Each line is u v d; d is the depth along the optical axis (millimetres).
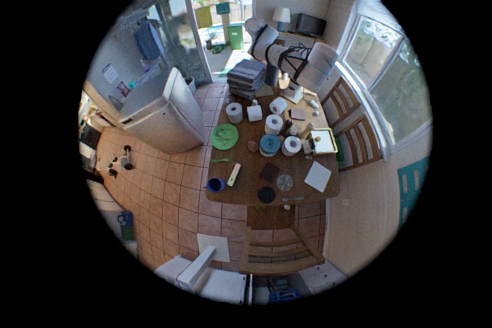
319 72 297
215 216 1011
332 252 539
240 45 2935
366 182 563
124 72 780
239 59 2715
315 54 278
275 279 499
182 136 1108
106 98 552
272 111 829
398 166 290
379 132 508
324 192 539
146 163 1256
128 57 753
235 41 2793
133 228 577
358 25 493
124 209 704
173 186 1146
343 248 444
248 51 518
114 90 675
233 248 797
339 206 810
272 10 935
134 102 649
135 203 858
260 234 913
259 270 209
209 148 1456
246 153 676
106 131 1510
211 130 1597
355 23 505
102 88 442
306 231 895
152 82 780
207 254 588
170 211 955
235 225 969
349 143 794
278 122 667
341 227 642
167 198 1044
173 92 831
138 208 831
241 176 605
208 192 548
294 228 586
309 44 1335
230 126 751
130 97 702
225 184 575
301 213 1031
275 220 683
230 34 2556
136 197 920
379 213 310
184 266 409
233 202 527
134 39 703
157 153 1366
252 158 661
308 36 1083
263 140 604
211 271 475
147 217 803
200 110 1671
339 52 924
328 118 1286
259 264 253
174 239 736
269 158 661
